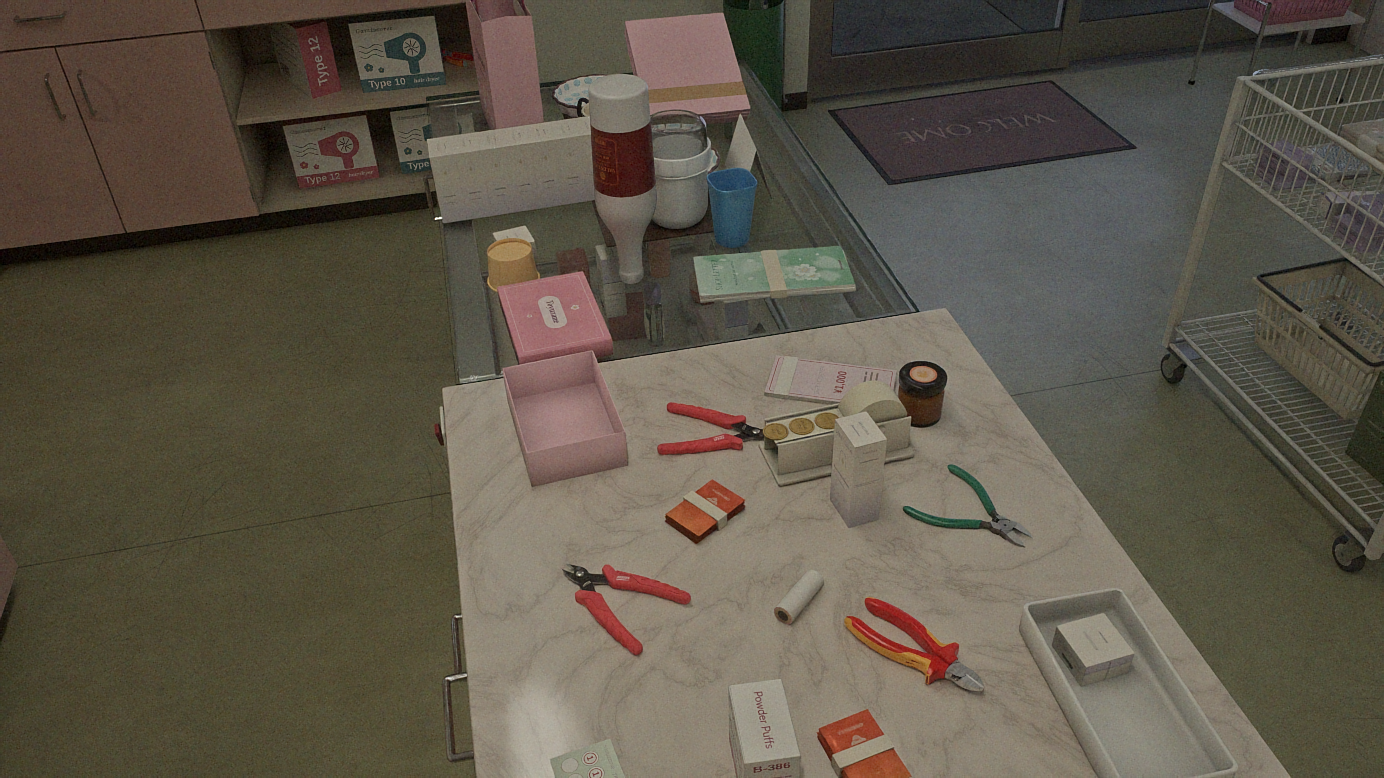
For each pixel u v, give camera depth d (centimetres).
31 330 315.1
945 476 123.0
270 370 296.9
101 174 327.7
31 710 213.5
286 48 339.7
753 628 107.2
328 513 253.5
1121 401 276.4
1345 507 245.6
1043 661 100.9
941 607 108.5
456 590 234.2
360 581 237.0
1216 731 96.8
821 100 419.7
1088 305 309.5
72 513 256.0
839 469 115.8
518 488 123.5
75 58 307.3
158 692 216.0
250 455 270.1
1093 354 291.8
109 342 309.3
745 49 370.7
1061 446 264.0
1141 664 102.0
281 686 216.2
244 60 357.6
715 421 130.5
